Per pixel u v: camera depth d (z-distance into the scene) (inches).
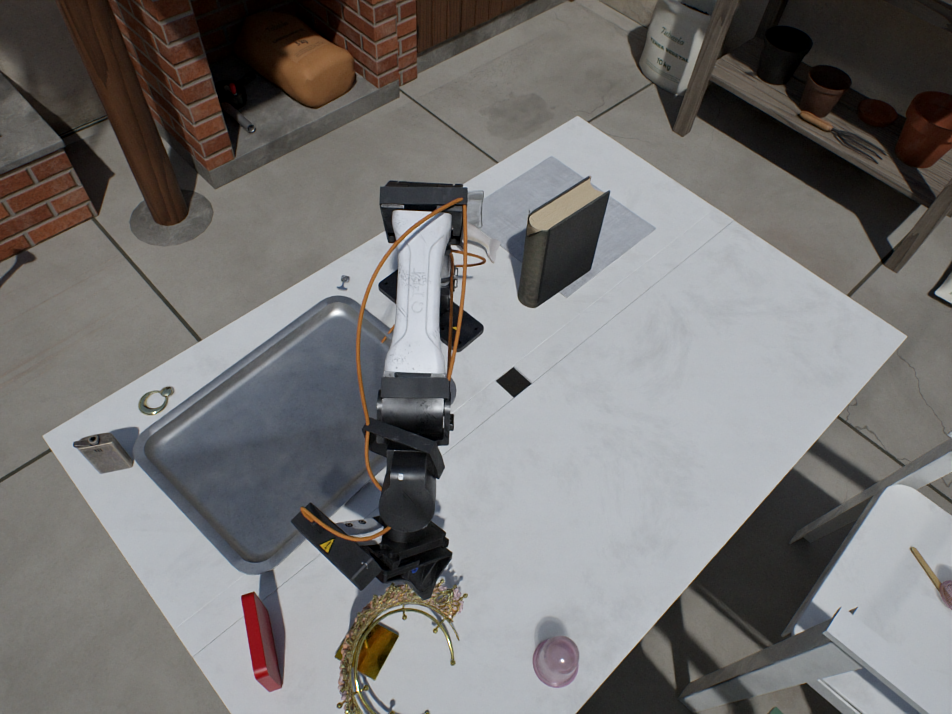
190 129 86.23
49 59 90.21
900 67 95.35
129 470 40.55
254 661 31.62
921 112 88.88
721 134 105.84
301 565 38.08
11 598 62.68
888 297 89.25
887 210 98.48
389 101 105.20
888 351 48.77
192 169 94.84
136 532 38.55
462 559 38.78
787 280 51.96
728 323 49.33
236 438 41.97
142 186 82.89
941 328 86.87
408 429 30.13
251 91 99.96
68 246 85.98
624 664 62.62
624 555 39.46
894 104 98.51
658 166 100.86
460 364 46.05
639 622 37.44
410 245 30.38
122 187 92.17
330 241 88.98
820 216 96.97
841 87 92.67
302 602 36.99
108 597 63.22
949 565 51.01
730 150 103.85
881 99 99.42
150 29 77.02
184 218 88.72
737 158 102.91
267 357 45.00
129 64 71.93
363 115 103.36
